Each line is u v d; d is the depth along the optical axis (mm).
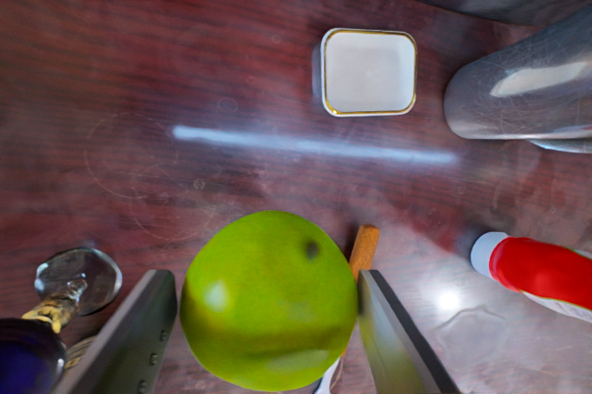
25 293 206
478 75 234
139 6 194
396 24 243
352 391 298
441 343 319
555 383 377
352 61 234
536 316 352
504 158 298
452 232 297
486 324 332
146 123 207
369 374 300
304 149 241
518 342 352
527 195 315
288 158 239
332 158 249
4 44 182
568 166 323
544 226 330
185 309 106
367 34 227
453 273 307
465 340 328
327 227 259
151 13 197
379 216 271
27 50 184
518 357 356
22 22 182
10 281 203
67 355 193
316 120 239
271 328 90
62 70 189
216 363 98
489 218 307
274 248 98
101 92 197
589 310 214
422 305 303
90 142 200
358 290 120
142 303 93
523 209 317
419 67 256
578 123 185
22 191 195
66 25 187
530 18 264
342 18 231
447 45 259
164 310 103
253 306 91
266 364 92
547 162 314
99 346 76
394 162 265
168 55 204
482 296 324
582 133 191
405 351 78
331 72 230
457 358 329
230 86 218
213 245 106
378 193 267
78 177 202
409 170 271
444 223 292
